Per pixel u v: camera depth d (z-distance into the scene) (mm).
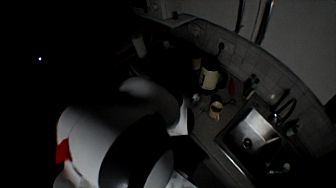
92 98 2284
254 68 689
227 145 778
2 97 1035
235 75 897
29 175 962
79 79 2749
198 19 866
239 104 762
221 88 787
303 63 195
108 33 1753
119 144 96
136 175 82
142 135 107
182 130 459
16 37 1789
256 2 237
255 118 733
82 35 4109
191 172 1310
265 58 566
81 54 3534
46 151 1422
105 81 2480
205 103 821
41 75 2266
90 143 101
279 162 466
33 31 2744
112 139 102
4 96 1104
